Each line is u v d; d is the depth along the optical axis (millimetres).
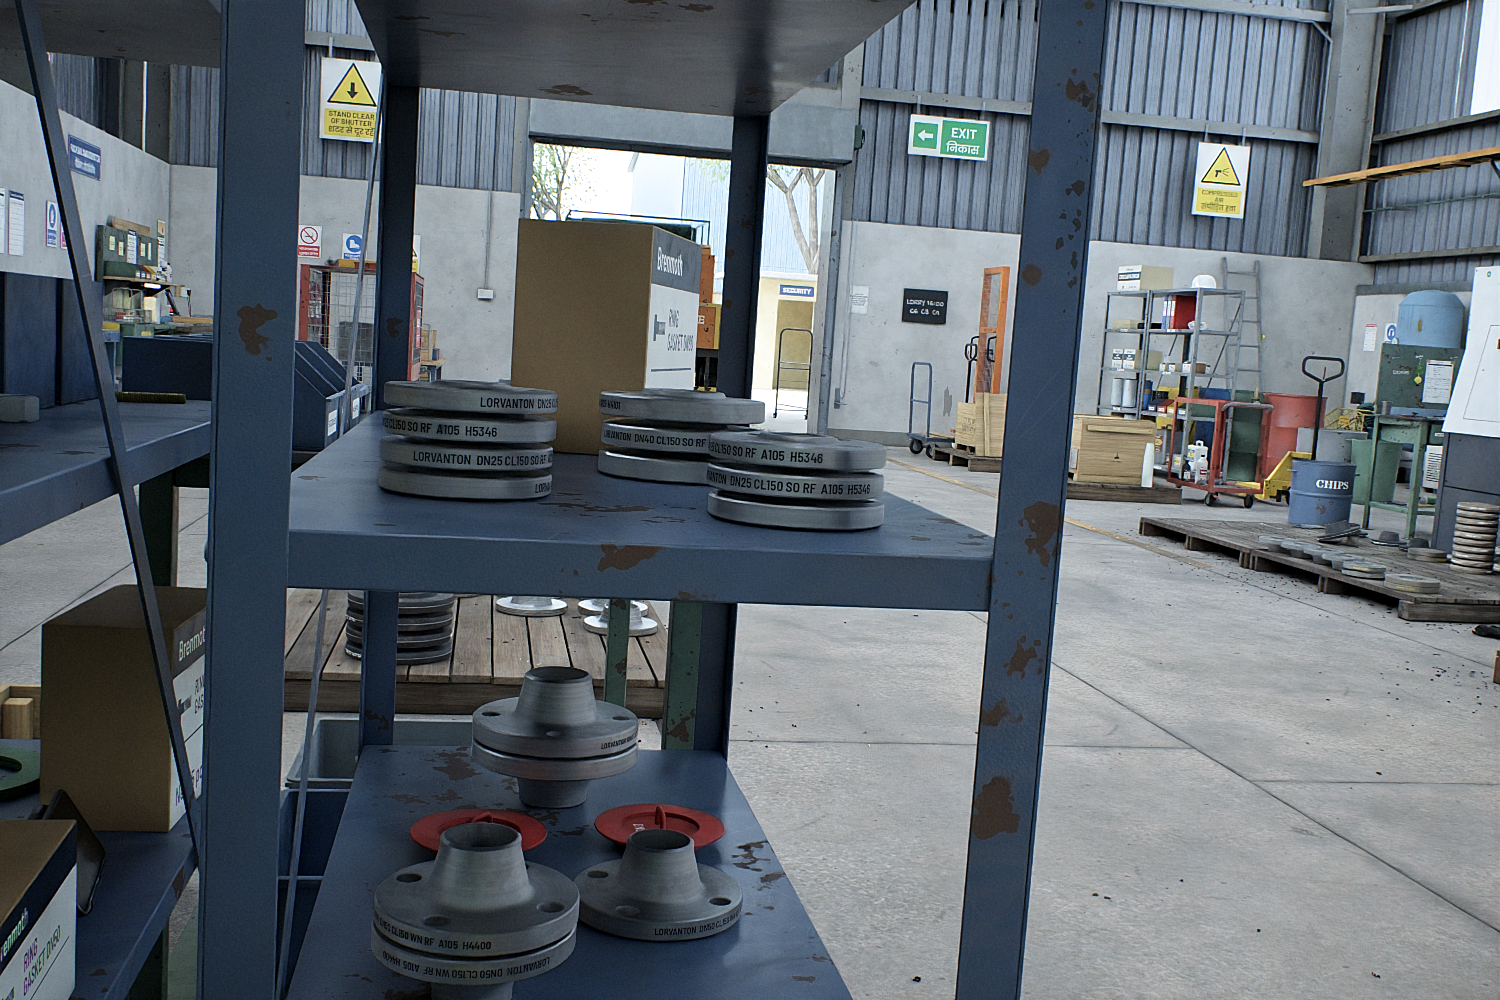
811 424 15993
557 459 1192
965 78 16028
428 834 1386
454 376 14984
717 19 1193
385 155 1646
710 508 869
